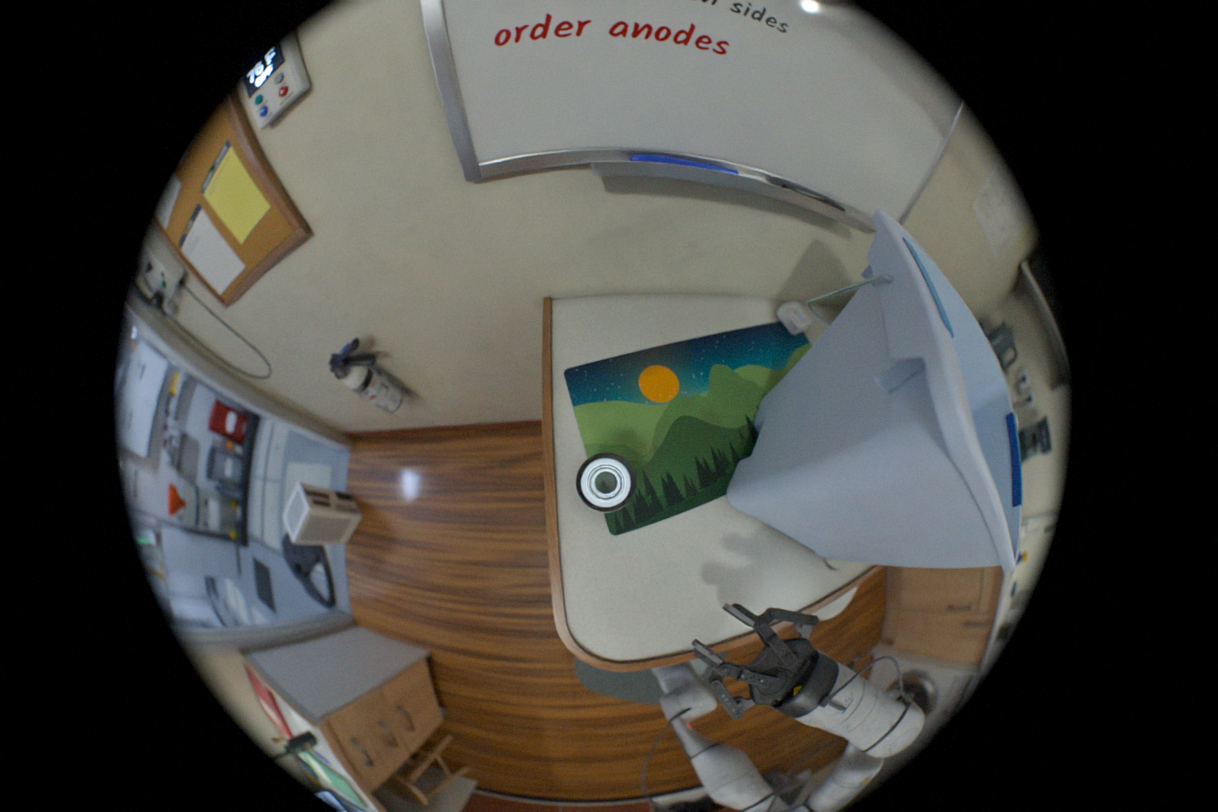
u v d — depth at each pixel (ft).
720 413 1.310
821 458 0.542
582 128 0.665
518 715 2.114
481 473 3.584
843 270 1.275
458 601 2.865
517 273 1.389
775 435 0.923
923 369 0.252
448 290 1.411
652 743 1.838
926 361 0.203
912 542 0.343
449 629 2.674
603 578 1.035
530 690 2.340
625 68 0.429
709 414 1.309
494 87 0.454
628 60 0.397
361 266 1.060
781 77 0.318
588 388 1.371
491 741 1.791
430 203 0.878
